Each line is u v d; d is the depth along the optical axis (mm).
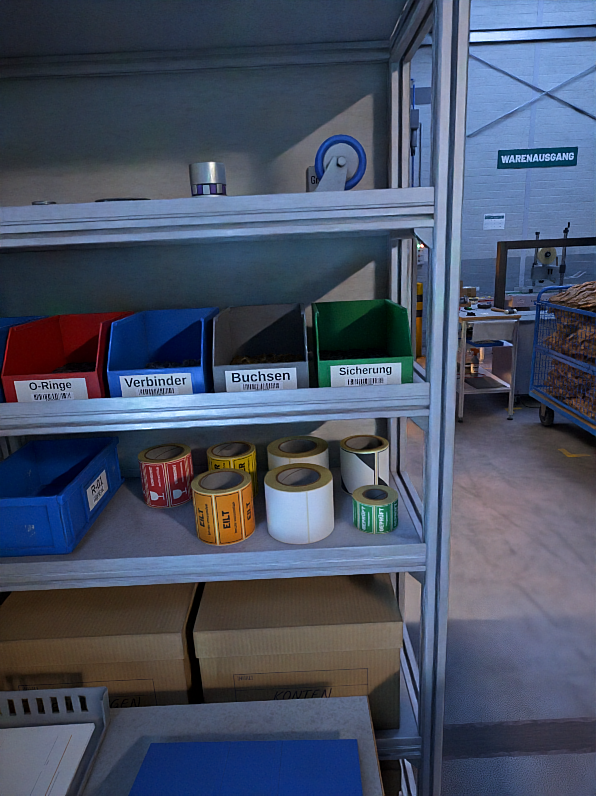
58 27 857
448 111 686
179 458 1068
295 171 1071
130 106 1033
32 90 1022
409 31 840
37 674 978
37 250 1068
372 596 1028
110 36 902
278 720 856
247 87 1027
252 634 957
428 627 914
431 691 954
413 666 1189
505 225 7329
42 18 823
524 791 1452
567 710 1694
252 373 812
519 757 1548
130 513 1067
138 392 817
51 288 1129
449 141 707
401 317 875
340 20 882
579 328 3619
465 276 7517
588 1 6586
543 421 4275
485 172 7130
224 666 981
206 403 798
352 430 1232
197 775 737
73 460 1176
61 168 1062
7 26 845
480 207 7257
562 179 7172
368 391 797
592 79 6834
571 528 2754
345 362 811
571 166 7127
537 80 6824
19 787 756
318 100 1035
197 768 750
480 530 2776
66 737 832
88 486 1000
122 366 874
